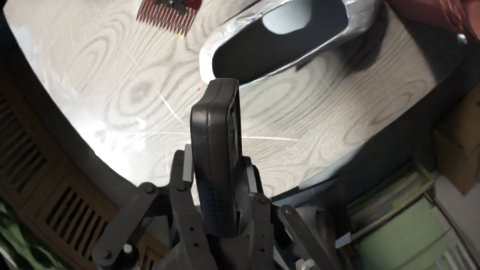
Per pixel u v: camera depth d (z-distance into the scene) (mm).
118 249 92
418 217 1210
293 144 451
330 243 582
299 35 365
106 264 83
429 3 218
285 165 471
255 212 143
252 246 117
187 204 130
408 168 1377
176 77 388
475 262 720
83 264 947
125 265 93
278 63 385
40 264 849
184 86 395
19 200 773
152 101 403
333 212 674
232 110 201
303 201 645
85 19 326
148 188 126
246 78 394
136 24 343
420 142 1366
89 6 316
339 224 702
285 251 146
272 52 377
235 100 223
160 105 407
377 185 1494
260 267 105
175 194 132
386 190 1408
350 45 374
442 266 847
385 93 414
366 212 1425
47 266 844
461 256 772
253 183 164
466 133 1045
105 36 345
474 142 955
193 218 118
